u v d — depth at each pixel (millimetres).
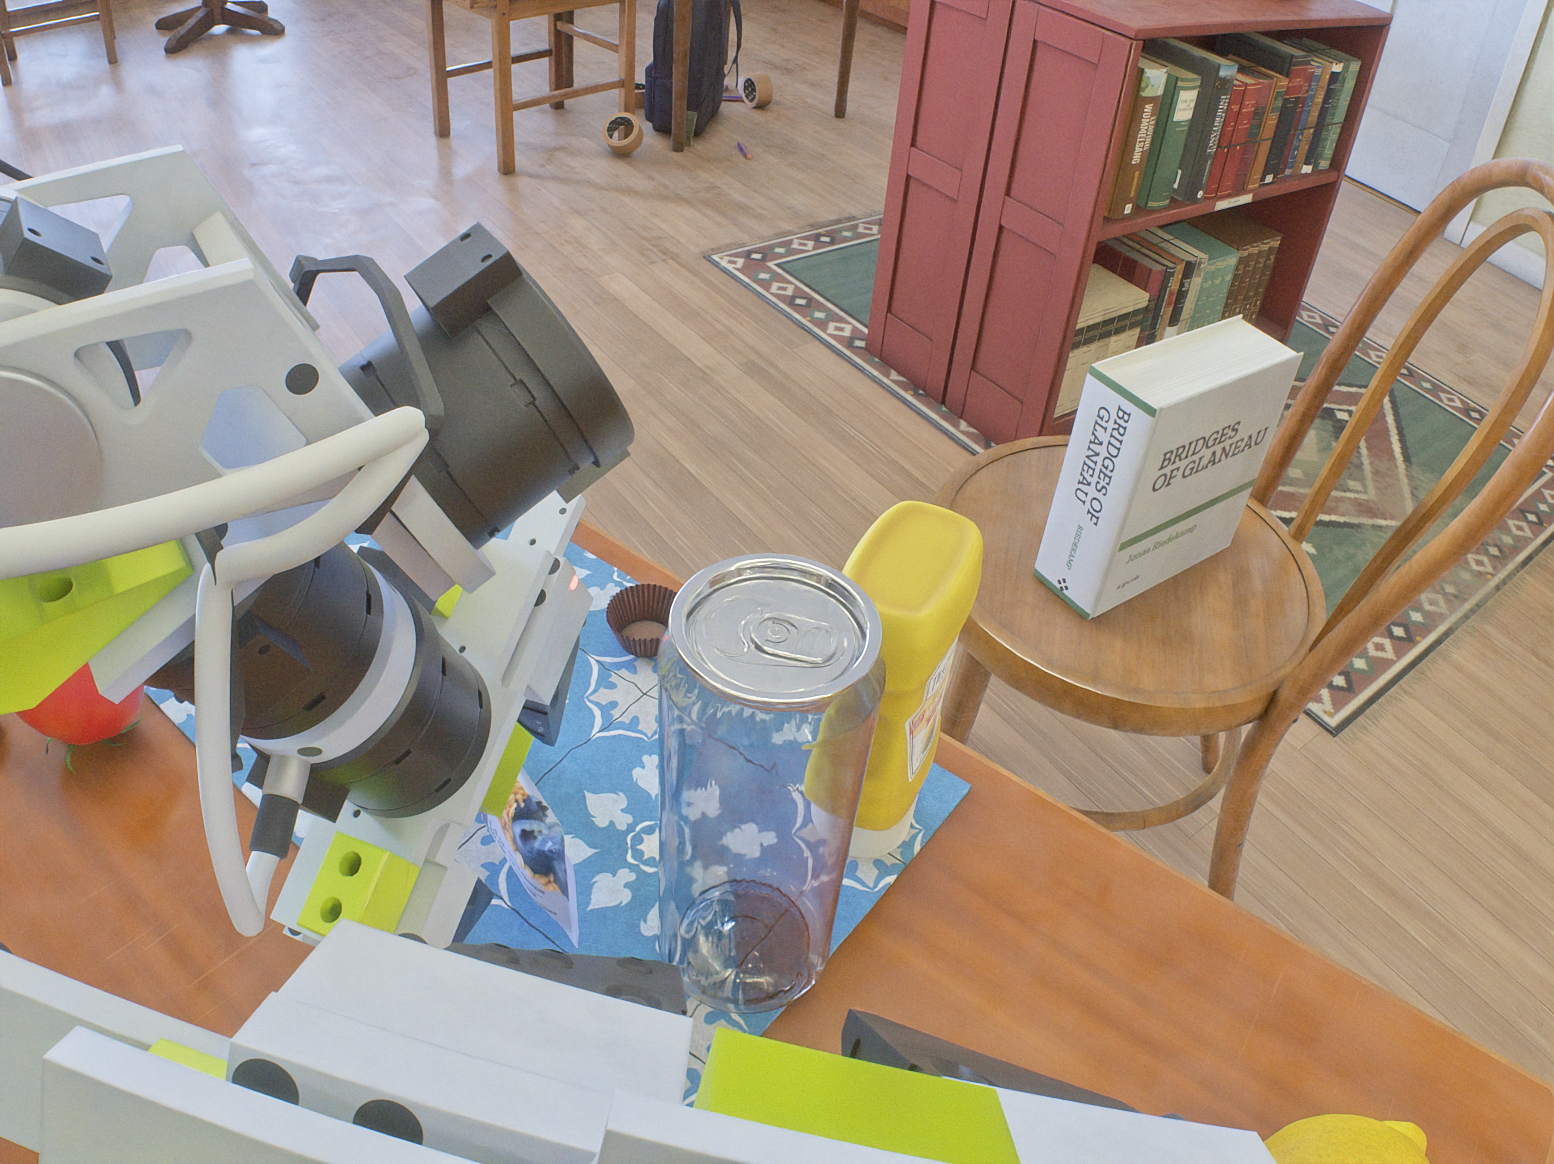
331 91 3254
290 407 211
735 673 311
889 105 3407
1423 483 2056
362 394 256
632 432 283
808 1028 411
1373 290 1048
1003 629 995
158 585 233
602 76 3442
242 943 415
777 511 1841
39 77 3388
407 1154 89
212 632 222
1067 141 1657
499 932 428
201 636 222
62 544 156
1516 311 2752
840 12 4247
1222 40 1869
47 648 223
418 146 2926
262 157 2841
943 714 1084
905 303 2099
